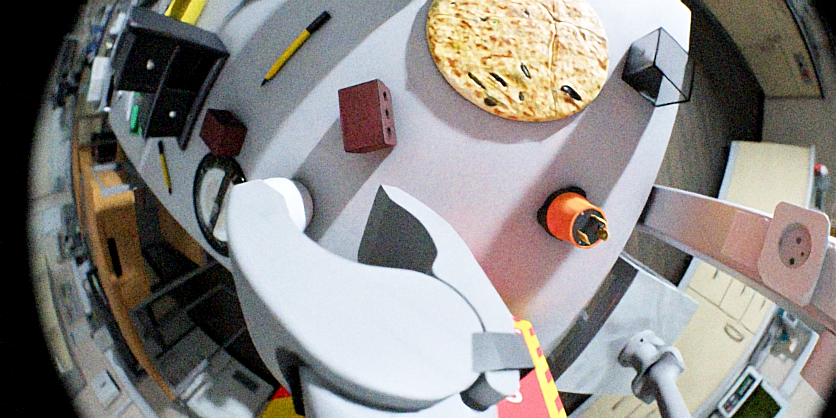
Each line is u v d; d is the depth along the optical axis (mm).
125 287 291
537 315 350
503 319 78
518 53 259
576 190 292
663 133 279
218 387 1047
